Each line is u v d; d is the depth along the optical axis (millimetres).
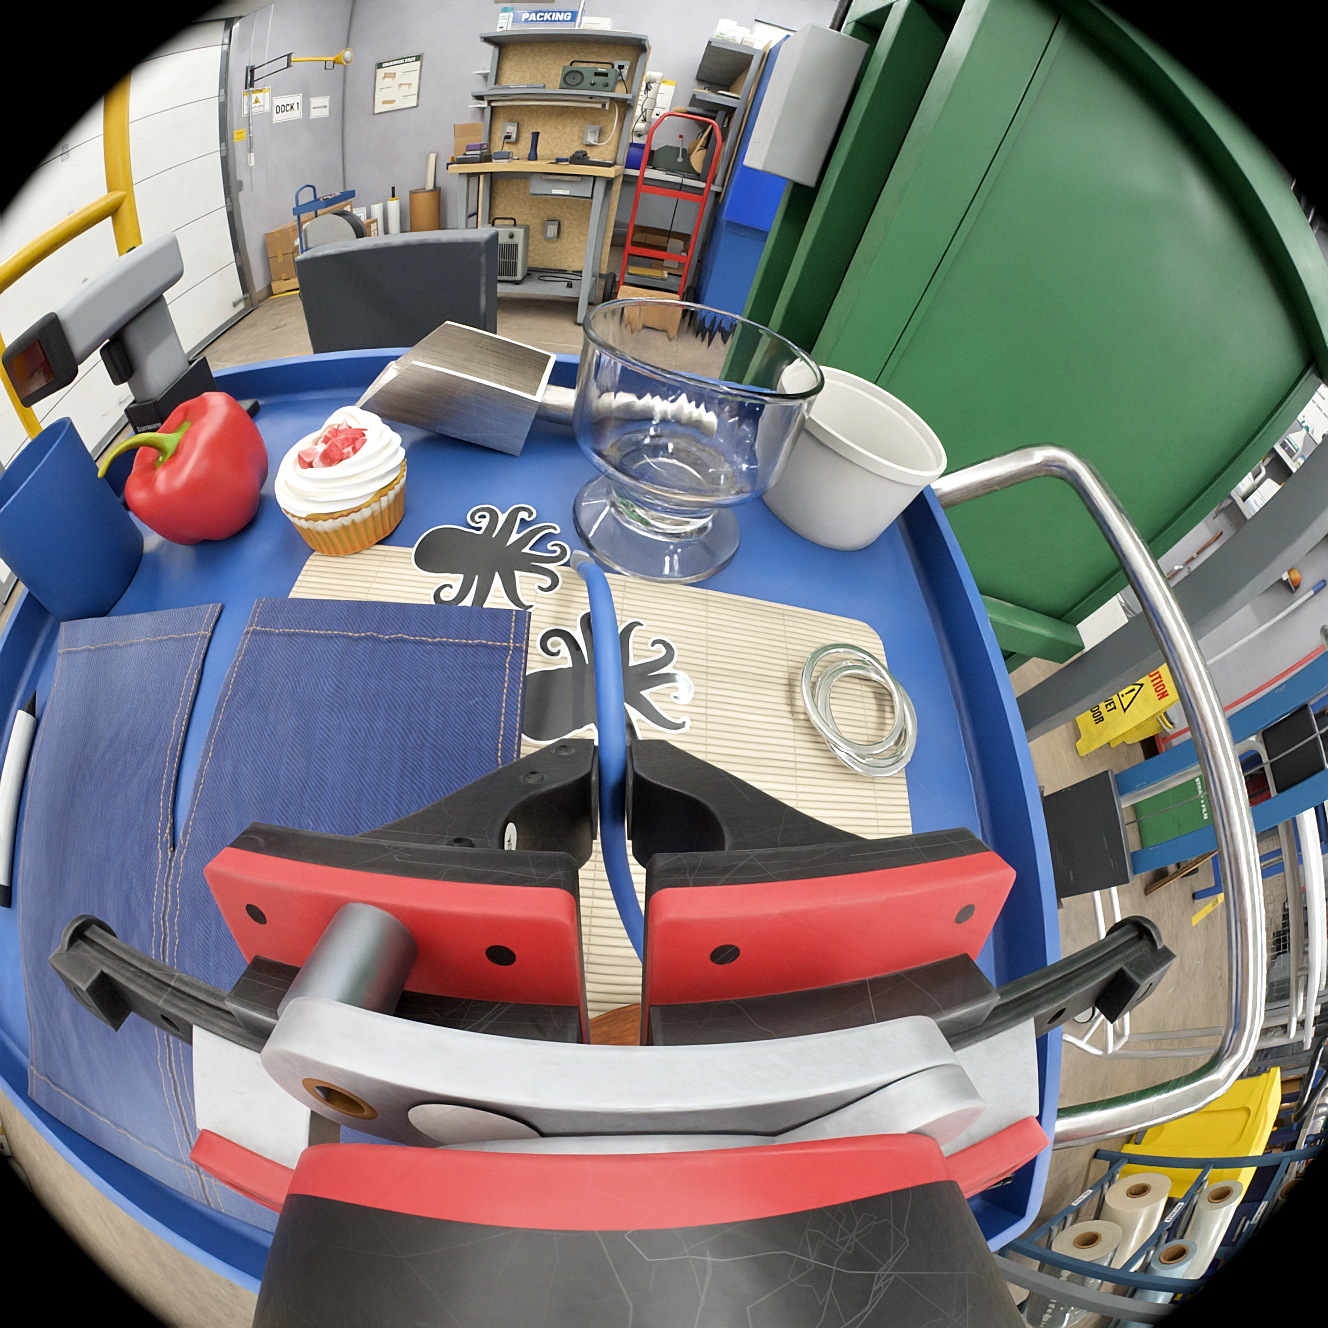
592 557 222
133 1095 58
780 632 220
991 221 248
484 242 297
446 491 226
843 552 263
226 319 1745
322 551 186
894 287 341
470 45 1165
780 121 334
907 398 466
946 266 305
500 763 163
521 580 205
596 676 108
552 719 178
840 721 205
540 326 2046
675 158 1805
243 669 154
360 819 143
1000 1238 73
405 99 1508
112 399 1096
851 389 250
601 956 143
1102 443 443
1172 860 424
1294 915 275
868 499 221
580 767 94
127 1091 57
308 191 1775
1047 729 964
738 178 1347
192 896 110
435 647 178
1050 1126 102
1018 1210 83
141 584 161
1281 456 646
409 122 1743
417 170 2217
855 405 258
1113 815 545
